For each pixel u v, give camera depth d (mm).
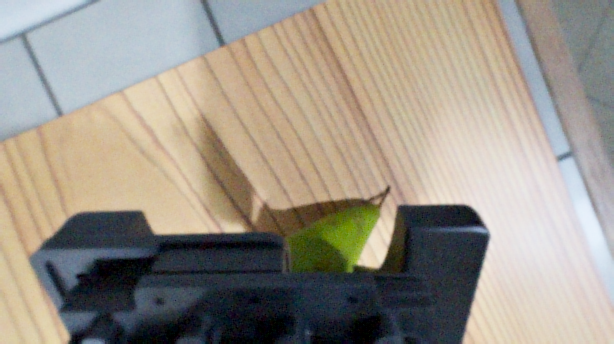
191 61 230
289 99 231
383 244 237
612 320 239
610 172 233
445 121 231
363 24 227
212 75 231
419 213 95
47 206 238
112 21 231
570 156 233
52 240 92
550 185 233
